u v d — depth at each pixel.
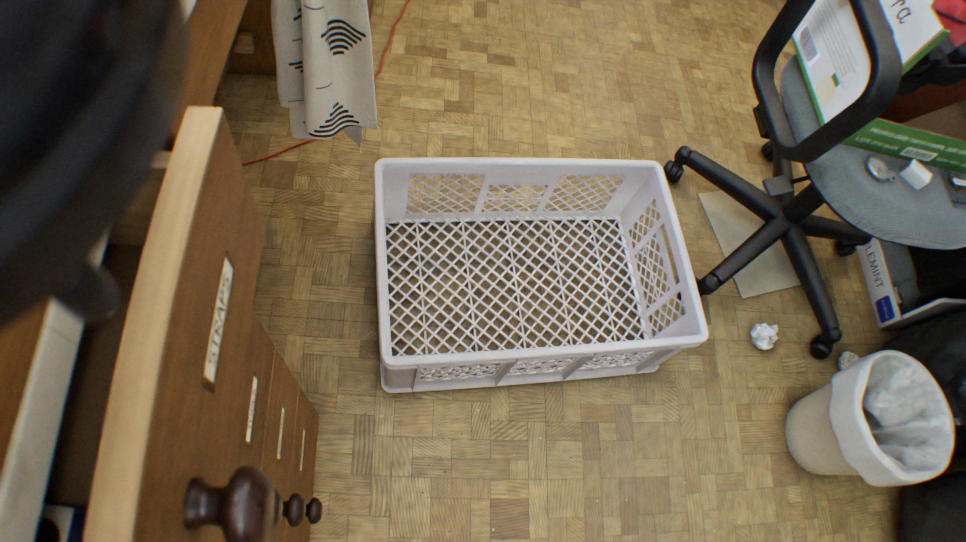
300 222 1.198
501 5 1.582
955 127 0.949
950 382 1.008
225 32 0.330
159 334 0.189
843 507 1.096
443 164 1.050
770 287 1.302
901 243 0.857
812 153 0.816
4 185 0.050
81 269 0.065
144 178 0.070
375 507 0.984
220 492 0.217
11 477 0.143
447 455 1.042
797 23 0.875
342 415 1.045
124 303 0.295
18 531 0.146
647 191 1.166
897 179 0.858
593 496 1.045
